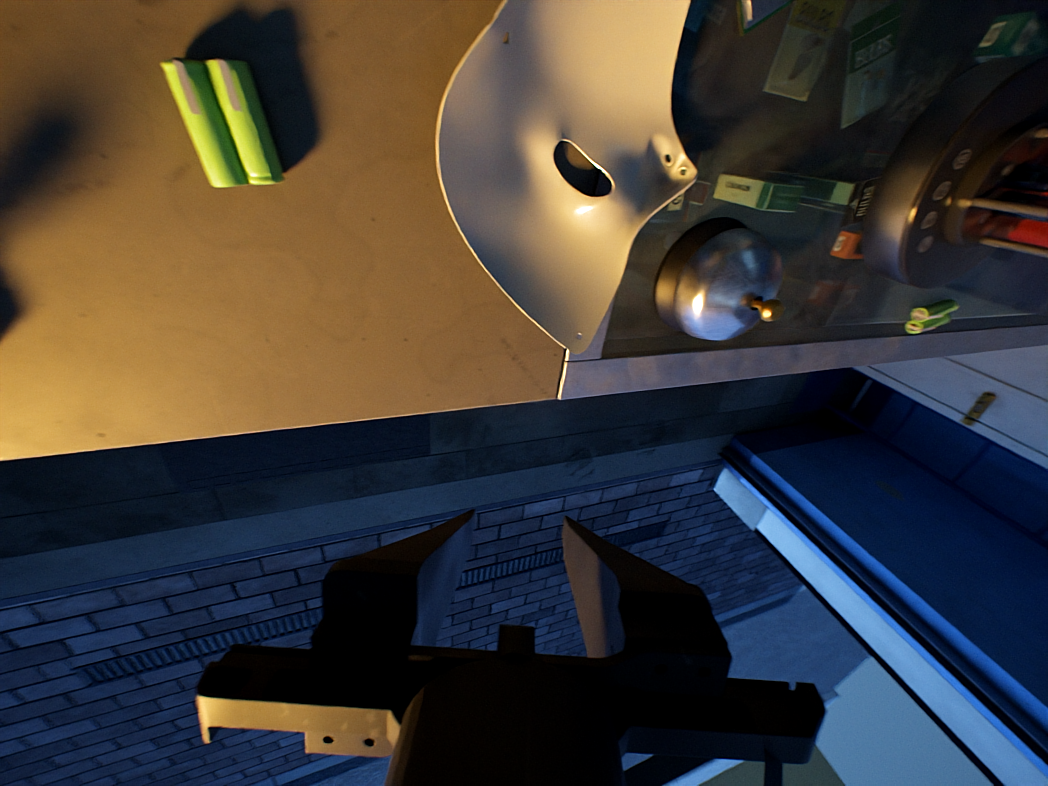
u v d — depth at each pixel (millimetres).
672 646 114
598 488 1971
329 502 1464
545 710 90
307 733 120
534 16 171
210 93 160
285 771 2401
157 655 1569
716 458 2185
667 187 252
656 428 1876
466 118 176
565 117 213
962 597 1451
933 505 1848
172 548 1345
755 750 112
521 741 83
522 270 241
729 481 2178
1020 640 1336
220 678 118
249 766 2234
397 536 1677
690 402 1860
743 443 2086
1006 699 1239
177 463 1193
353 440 1354
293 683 119
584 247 246
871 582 1540
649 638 114
